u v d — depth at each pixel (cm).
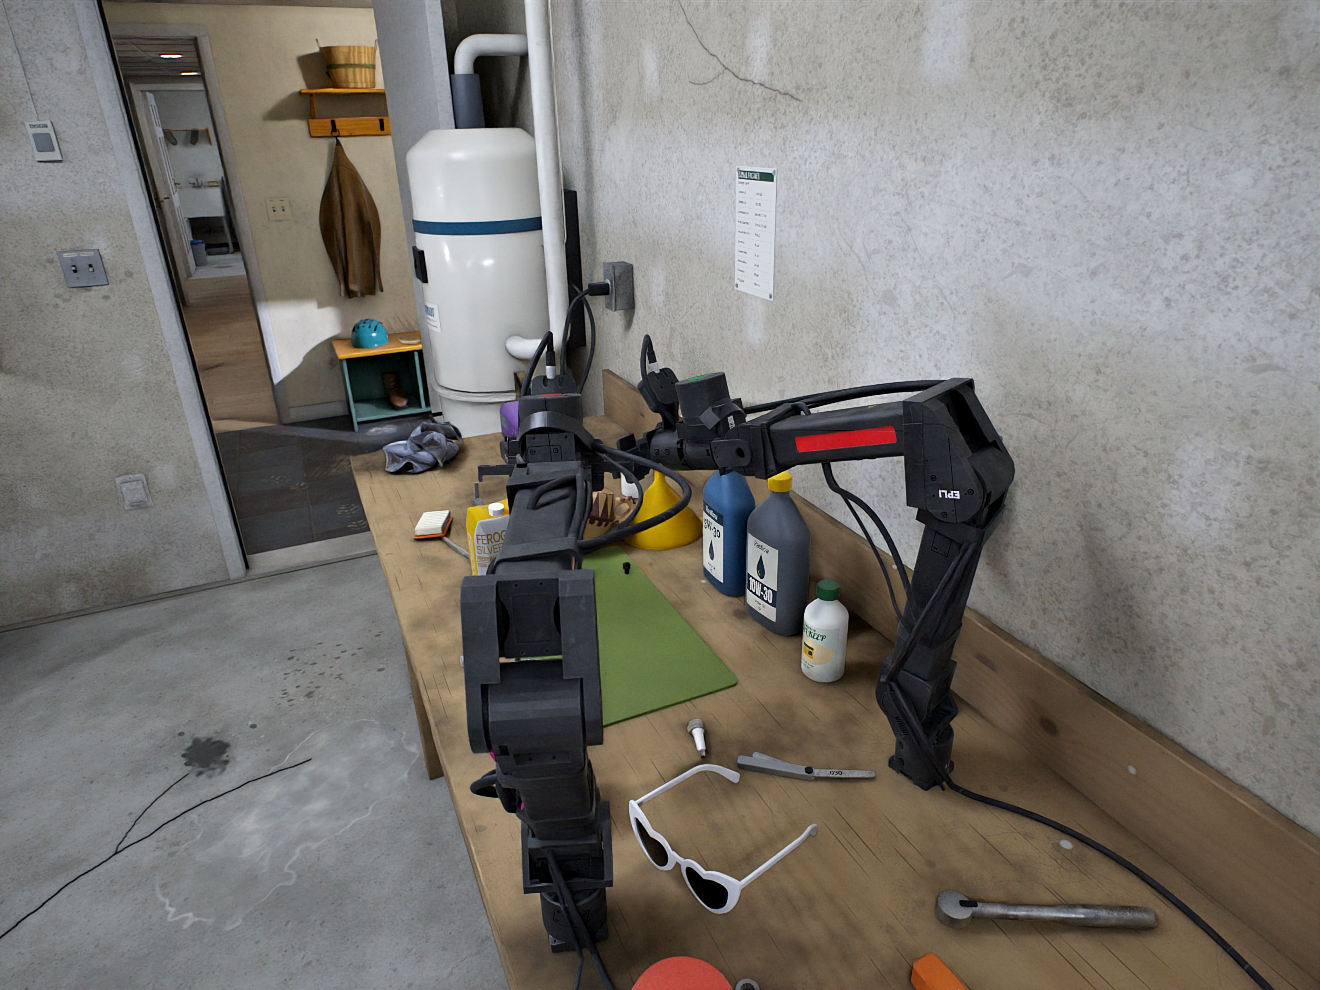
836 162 114.6
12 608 296.6
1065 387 87.3
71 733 242.8
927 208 100.6
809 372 130.6
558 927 75.3
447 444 184.7
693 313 163.8
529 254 203.8
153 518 305.2
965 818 89.5
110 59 252.8
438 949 176.4
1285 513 69.7
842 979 73.1
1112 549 85.9
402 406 487.5
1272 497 70.4
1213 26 67.5
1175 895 80.2
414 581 138.9
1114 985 72.1
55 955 177.2
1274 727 74.0
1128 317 79.3
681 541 147.5
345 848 201.7
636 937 77.4
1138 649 85.3
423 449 194.7
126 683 264.3
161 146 970.8
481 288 202.2
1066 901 79.8
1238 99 66.9
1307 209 63.9
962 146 93.8
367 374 502.7
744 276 142.9
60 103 251.6
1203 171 70.4
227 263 1099.4
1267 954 74.4
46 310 268.9
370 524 160.0
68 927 183.4
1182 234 73.1
